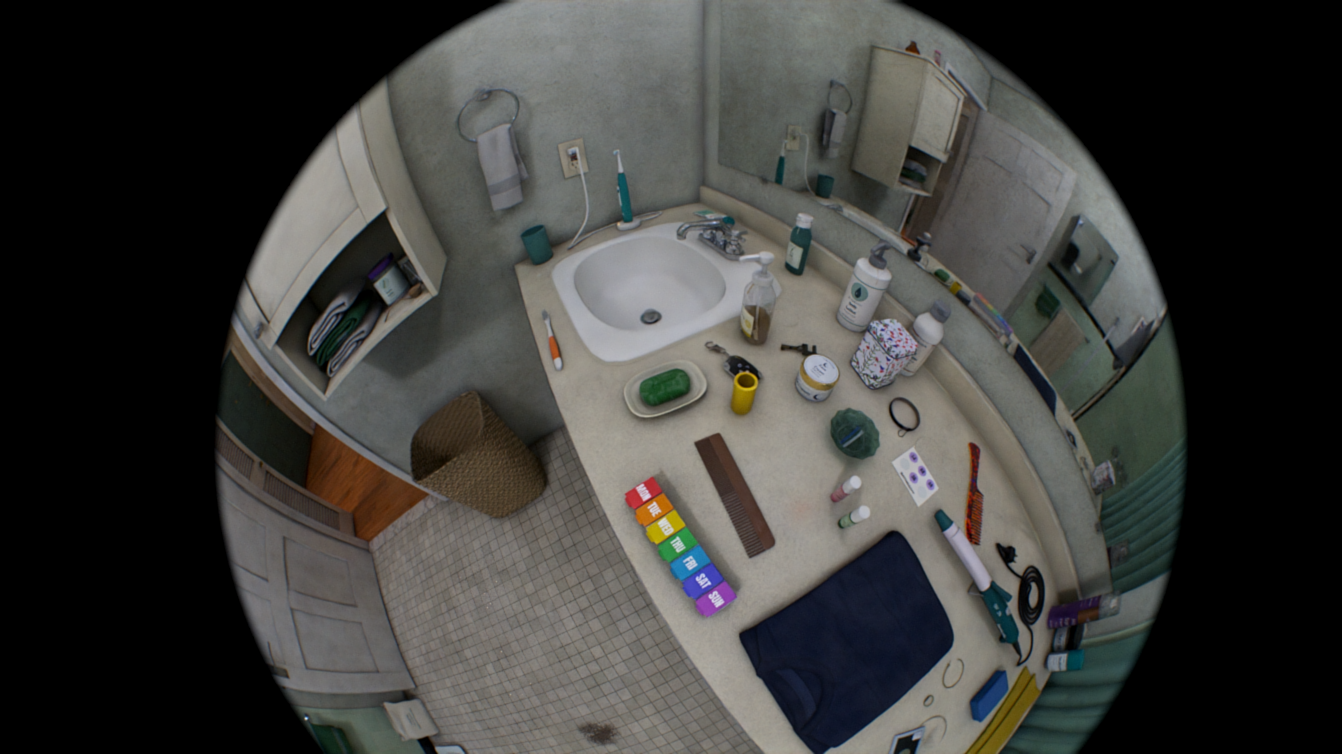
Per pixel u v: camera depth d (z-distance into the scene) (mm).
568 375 487
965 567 335
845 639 301
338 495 1185
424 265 371
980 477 400
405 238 284
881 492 396
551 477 1312
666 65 335
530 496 1216
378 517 1159
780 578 350
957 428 444
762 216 657
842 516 383
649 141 565
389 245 355
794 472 411
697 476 409
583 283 681
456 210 436
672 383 439
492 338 836
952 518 372
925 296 431
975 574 300
